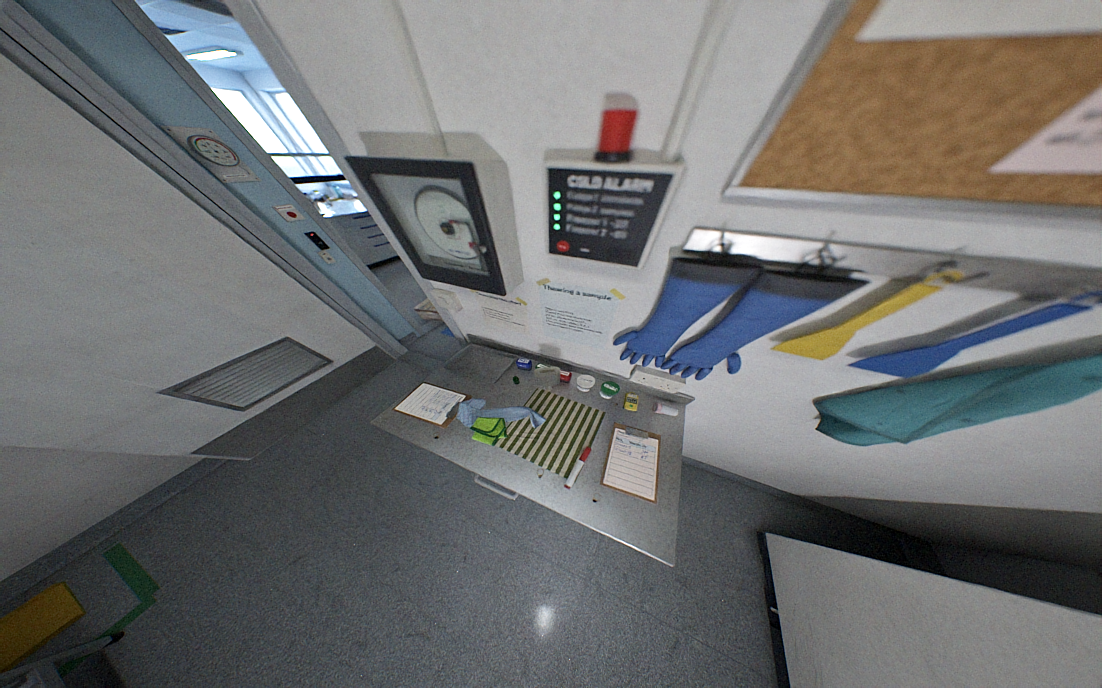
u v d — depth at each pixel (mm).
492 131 320
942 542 970
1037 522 614
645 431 675
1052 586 748
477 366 863
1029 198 206
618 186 286
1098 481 438
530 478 574
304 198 1147
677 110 243
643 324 531
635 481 570
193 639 830
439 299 731
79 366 768
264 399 1238
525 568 989
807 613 767
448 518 1117
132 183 723
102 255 728
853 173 231
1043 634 432
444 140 353
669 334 479
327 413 1540
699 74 211
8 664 769
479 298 691
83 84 632
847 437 478
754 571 997
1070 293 244
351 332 1496
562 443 643
